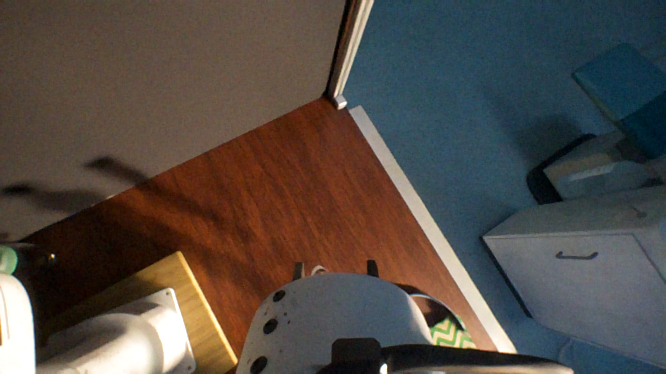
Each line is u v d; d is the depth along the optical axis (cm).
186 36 26.7
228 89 37.6
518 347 137.7
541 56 175.8
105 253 44.5
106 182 41.7
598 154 128.7
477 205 148.8
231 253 47.6
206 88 35.0
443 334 50.5
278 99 47.4
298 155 52.7
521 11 180.3
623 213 87.1
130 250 45.2
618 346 100.1
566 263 102.1
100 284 43.6
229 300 46.2
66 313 40.8
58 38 20.9
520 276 127.5
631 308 88.9
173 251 46.2
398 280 51.3
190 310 43.5
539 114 166.9
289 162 52.2
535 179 155.4
